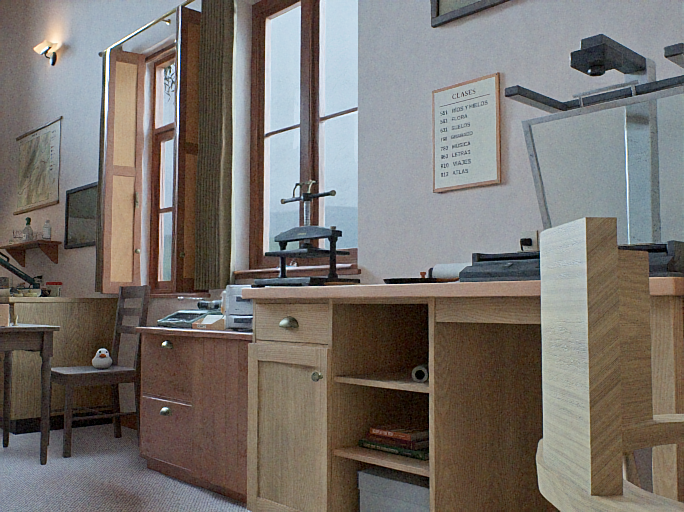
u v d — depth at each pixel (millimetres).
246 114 4068
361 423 2412
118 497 3034
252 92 4083
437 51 2927
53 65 6121
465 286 1898
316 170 3666
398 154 3061
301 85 3792
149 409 3509
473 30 2795
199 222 4037
